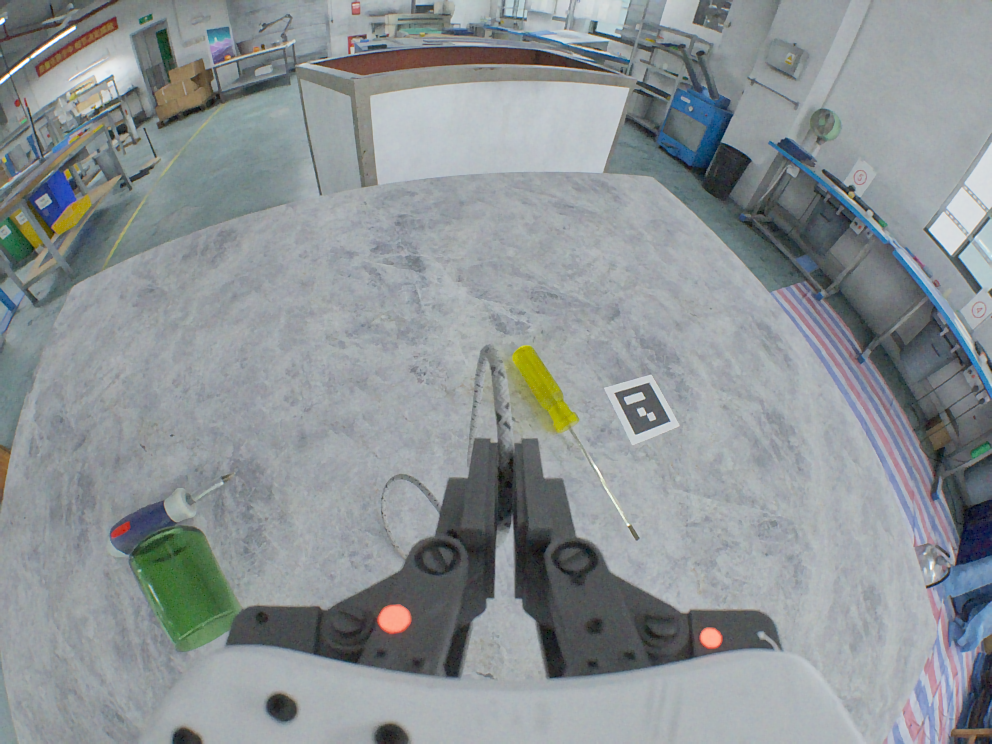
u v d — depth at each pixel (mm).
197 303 398
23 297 1102
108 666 126
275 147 2266
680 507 323
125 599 178
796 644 227
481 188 622
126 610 172
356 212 542
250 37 3880
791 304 1812
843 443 391
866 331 1896
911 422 1411
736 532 308
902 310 1591
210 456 289
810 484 347
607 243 565
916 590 234
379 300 432
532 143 1005
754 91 1907
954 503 1034
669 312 487
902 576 255
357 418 341
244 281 430
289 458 306
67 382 284
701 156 2747
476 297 452
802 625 240
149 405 303
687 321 482
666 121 2837
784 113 1770
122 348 336
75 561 172
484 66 678
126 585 187
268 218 521
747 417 397
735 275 584
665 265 556
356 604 53
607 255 544
